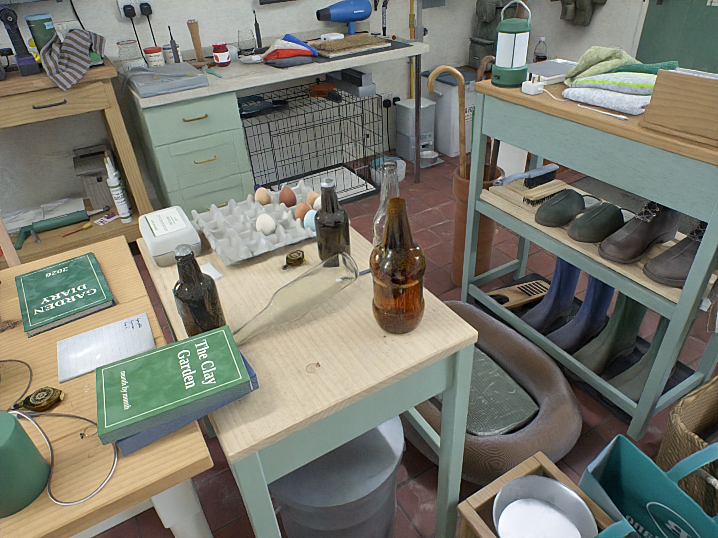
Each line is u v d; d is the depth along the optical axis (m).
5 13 1.752
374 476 1.009
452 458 1.037
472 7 3.299
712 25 2.384
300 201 1.228
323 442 0.802
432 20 3.194
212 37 2.586
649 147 1.154
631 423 1.470
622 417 1.518
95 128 2.509
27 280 1.005
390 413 0.861
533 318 1.872
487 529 1.055
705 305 1.210
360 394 0.771
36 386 0.784
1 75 1.851
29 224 2.364
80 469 0.656
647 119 1.161
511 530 1.102
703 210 1.096
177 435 0.692
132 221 2.367
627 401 1.467
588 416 1.564
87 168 2.373
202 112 2.173
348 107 3.179
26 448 0.607
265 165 3.074
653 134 1.131
